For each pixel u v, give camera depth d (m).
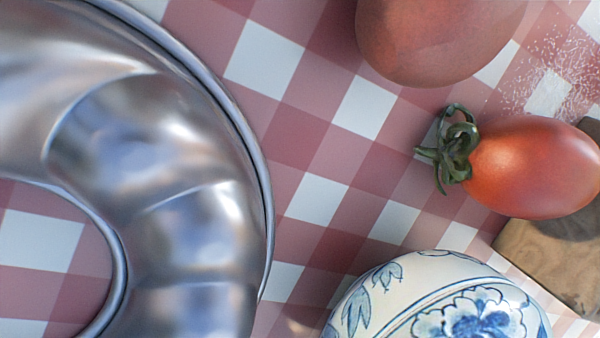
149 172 0.143
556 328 0.414
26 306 0.195
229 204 0.169
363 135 0.226
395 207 0.258
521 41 0.239
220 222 0.165
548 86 0.263
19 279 0.188
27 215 0.178
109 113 0.136
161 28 0.161
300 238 0.240
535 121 0.214
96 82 0.136
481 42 0.153
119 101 0.138
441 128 0.231
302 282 0.255
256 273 0.195
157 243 0.164
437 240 0.287
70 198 0.174
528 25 0.236
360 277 0.271
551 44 0.249
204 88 0.176
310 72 0.198
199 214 0.163
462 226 0.290
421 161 0.250
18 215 0.176
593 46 0.263
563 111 0.279
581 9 0.246
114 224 0.170
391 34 0.155
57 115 0.133
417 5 0.148
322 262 0.254
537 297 0.373
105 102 0.136
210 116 0.164
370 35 0.161
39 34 0.123
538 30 0.240
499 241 0.307
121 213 0.158
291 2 0.181
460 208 0.281
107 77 0.138
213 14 0.171
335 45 0.197
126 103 0.138
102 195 0.146
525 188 0.207
